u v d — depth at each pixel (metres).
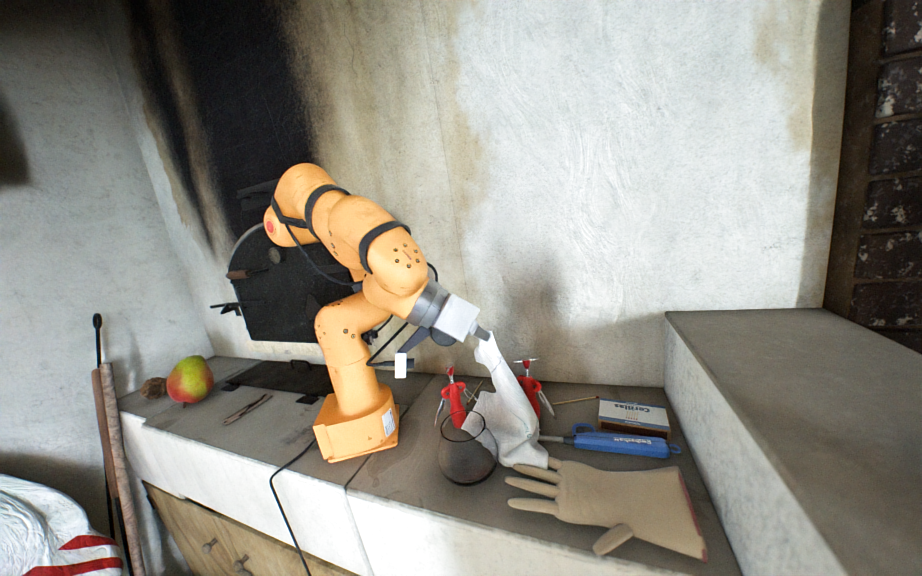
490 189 0.605
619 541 0.318
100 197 0.894
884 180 0.358
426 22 0.560
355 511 0.468
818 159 0.417
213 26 0.739
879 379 0.290
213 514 0.761
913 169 0.345
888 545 0.161
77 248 0.843
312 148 0.729
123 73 0.921
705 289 0.515
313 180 0.443
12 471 0.701
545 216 0.580
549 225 0.582
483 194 0.612
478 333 0.450
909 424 0.234
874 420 0.245
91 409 0.849
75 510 0.719
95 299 0.874
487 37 0.531
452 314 0.405
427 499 0.428
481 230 0.635
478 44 0.540
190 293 1.110
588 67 0.490
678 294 0.533
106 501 0.857
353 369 0.525
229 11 0.709
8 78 0.724
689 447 0.444
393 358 0.823
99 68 0.894
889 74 0.330
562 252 0.586
